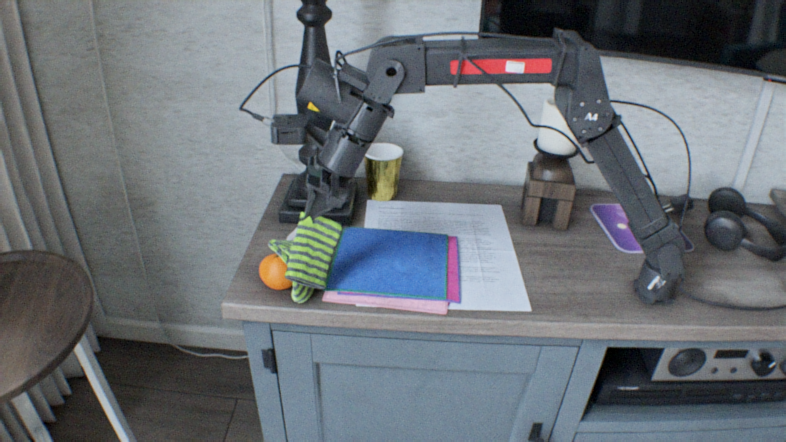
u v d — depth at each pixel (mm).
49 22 1046
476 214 1063
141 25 1052
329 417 988
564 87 705
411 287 854
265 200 1263
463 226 1025
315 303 828
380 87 662
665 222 767
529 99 1107
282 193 1110
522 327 813
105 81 1119
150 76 1111
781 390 958
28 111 1124
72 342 677
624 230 1029
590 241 998
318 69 671
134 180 1249
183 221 1304
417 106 1128
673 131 1122
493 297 853
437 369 900
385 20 1037
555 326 810
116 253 1367
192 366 1444
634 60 1048
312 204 780
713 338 813
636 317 820
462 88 1102
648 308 839
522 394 934
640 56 982
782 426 968
